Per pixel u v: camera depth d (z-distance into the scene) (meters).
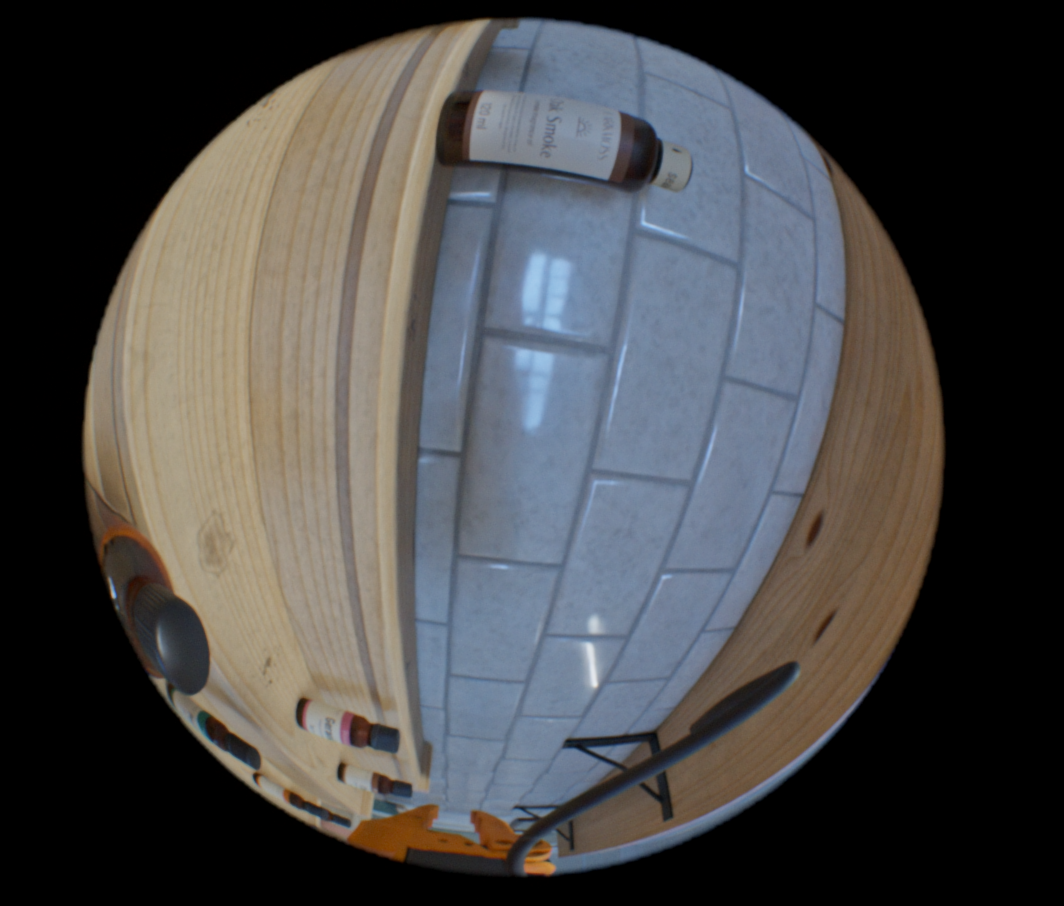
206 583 0.115
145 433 0.077
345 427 0.154
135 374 0.067
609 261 0.206
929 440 0.106
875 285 0.156
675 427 0.243
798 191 0.172
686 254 0.202
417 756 0.323
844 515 0.208
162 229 0.053
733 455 0.250
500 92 0.115
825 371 0.225
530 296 0.215
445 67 0.091
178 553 0.097
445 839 0.064
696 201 0.188
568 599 0.293
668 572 0.288
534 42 0.134
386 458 0.166
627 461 0.251
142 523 0.079
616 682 0.344
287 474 0.162
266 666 0.158
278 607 0.185
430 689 0.343
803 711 0.168
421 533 0.270
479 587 0.288
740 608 0.309
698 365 0.228
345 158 0.111
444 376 0.231
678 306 0.215
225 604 0.128
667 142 0.128
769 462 0.253
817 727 0.133
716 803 0.185
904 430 0.143
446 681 0.339
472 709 0.358
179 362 0.092
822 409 0.237
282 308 0.134
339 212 0.121
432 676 0.333
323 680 0.223
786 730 0.174
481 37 0.101
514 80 0.155
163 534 0.088
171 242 0.063
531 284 0.212
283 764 0.177
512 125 0.119
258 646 0.154
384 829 0.067
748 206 0.185
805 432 0.244
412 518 0.250
